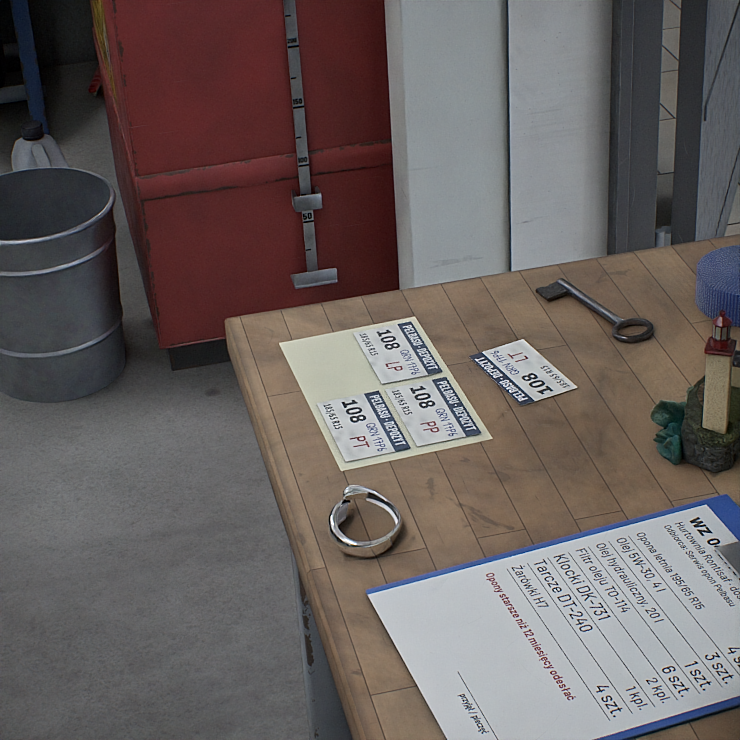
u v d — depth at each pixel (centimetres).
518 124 291.9
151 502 295.6
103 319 321.3
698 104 292.2
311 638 186.2
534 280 175.1
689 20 284.9
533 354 162.8
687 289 171.9
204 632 265.8
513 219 301.3
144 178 302.4
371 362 163.0
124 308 354.0
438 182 295.5
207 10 289.8
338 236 317.9
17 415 321.5
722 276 166.6
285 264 318.3
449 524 141.2
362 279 323.8
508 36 283.4
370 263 322.4
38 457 309.3
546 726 120.3
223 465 303.9
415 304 172.3
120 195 399.6
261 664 258.8
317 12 294.5
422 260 302.8
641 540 137.5
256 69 297.2
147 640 264.9
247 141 303.8
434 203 297.5
